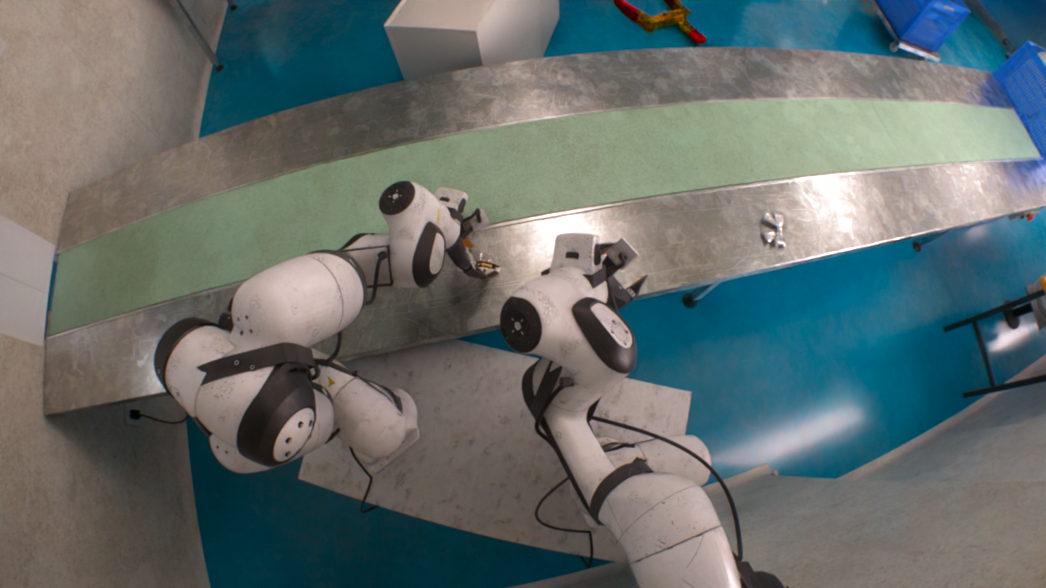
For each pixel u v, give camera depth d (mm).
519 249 1118
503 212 1145
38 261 1025
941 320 1887
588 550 1009
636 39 2362
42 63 1000
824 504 1036
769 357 1827
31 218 1005
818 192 1193
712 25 2438
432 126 1226
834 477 1668
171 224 1135
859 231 1159
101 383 994
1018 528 432
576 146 1208
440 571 1572
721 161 1208
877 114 1308
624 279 1099
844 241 1147
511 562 1587
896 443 1704
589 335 547
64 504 950
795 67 1353
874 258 1982
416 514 1029
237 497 1624
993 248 2039
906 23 2264
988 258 2015
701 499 437
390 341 1048
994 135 1346
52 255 1094
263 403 411
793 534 919
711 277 1104
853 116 1296
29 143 983
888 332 1865
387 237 763
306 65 2289
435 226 766
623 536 449
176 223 1136
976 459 1155
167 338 430
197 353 423
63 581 834
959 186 1239
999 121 1382
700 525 411
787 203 1176
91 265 1097
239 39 2390
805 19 2538
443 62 1499
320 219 1137
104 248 1114
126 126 1549
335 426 727
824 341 1850
